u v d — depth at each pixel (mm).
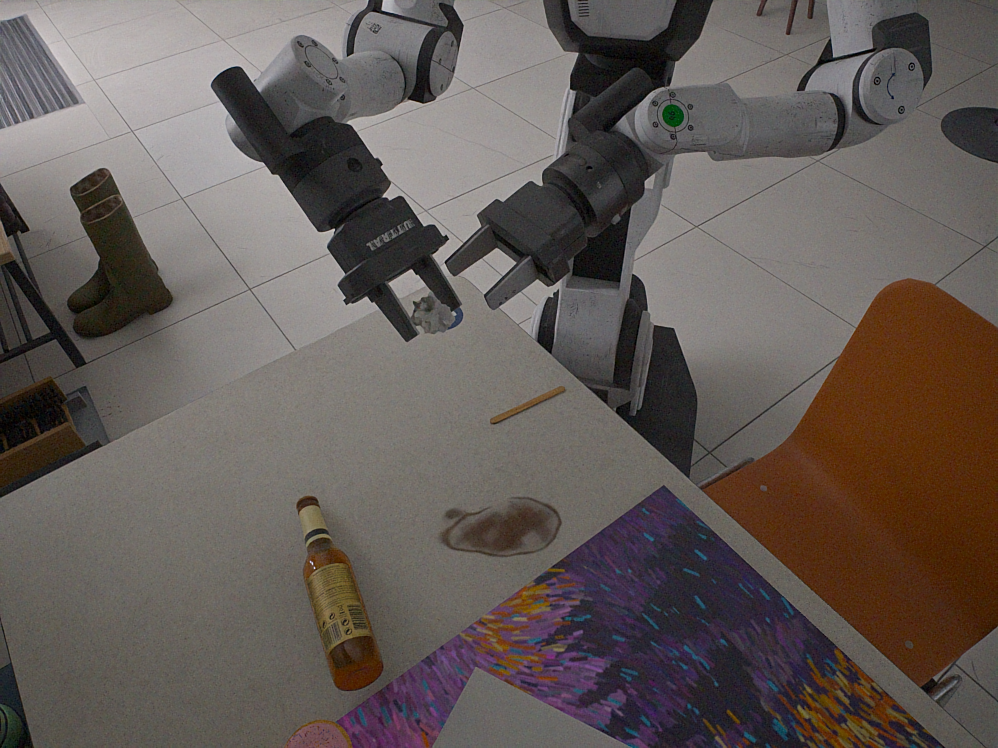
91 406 1889
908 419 984
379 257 662
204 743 631
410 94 863
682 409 1601
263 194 2562
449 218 2418
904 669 934
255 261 2296
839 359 1059
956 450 932
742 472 1157
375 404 899
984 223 2309
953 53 3184
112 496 816
